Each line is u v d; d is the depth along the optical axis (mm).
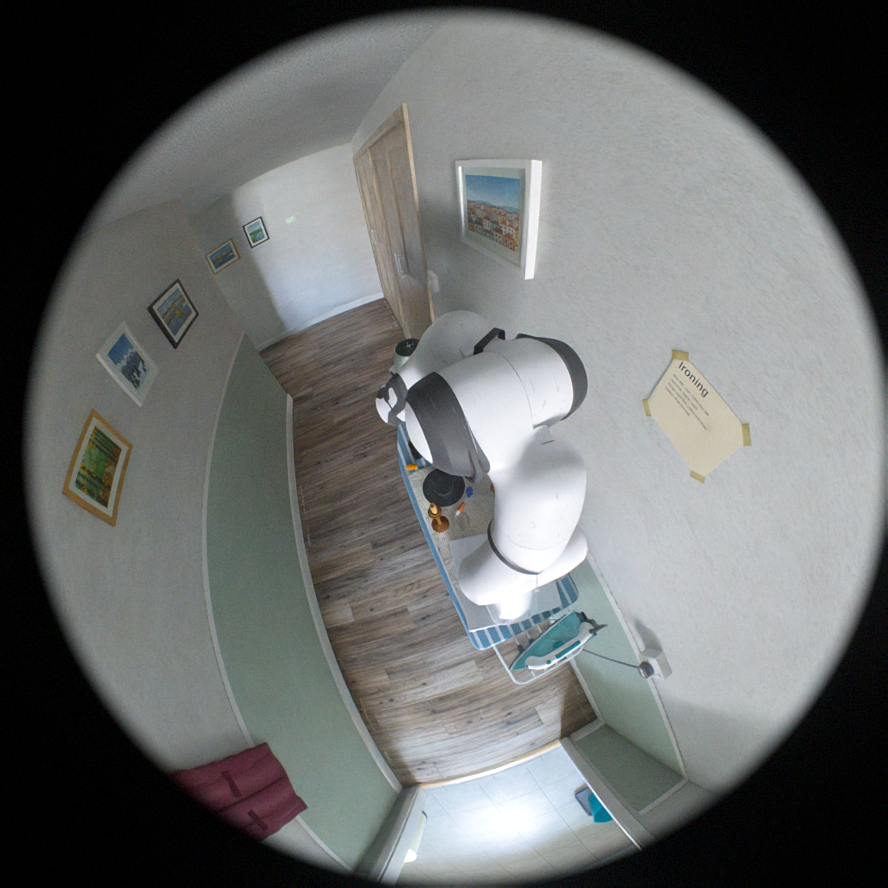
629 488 460
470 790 716
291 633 1042
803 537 109
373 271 3012
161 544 505
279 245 2117
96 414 275
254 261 2089
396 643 1336
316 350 2846
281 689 702
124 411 433
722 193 83
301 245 2268
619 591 581
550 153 241
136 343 476
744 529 211
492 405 238
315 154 1394
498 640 663
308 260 2472
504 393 240
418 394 242
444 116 345
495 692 1146
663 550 394
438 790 719
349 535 1712
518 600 630
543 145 237
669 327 258
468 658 1277
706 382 233
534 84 131
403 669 1245
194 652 414
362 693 1143
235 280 2118
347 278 2930
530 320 575
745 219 80
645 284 260
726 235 115
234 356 1421
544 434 263
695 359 239
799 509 119
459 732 1001
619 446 455
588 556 698
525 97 167
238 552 964
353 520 1768
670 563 378
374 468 1974
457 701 1125
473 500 902
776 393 137
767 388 148
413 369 407
